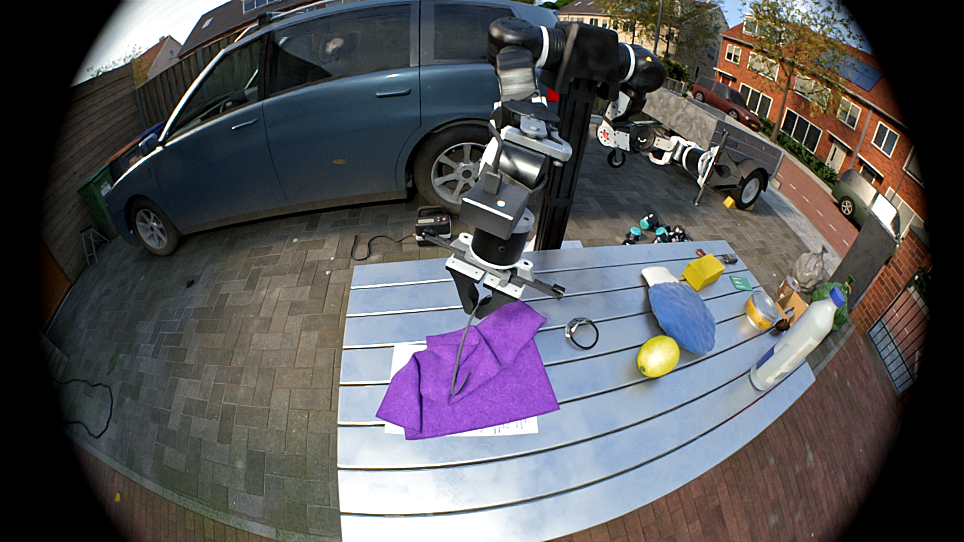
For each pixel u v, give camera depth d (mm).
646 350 482
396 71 1319
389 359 518
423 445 414
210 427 895
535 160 257
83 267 1395
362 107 1396
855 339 1241
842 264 1529
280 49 1992
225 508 650
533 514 340
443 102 1471
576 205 2246
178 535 431
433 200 1899
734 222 2357
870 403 748
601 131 730
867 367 990
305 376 1186
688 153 507
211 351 1179
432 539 307
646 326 586
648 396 474
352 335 546
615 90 529
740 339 553
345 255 1754
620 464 389
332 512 788
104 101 1226
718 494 786
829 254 2259
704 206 2492
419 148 1734
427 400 466
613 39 447
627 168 2867
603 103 4057
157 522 411
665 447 400
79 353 760
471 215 235
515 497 360
